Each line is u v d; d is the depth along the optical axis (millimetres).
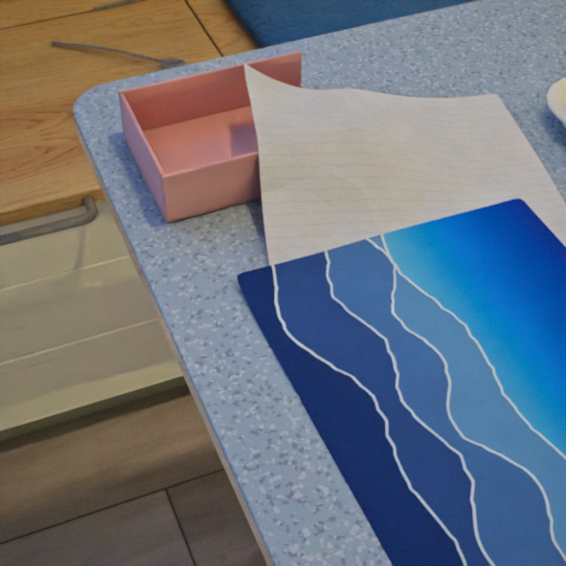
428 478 577
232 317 664
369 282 684
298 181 715
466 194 745
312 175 718
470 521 558
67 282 1306
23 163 1246
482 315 663
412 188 735
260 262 699
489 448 591
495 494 570
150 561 1376
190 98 792
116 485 1460
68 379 1422
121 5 1501
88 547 1391
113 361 1433
